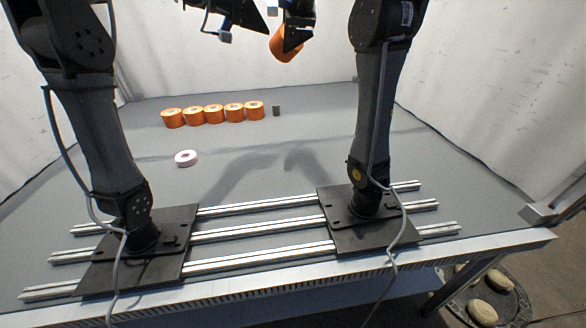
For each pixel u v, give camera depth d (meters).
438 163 0.659
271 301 0.818
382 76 0.291
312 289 0.847
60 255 0.439
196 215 0.508
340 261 0.428
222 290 0.393
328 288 0.848
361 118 0.367
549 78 0.481
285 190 0.589
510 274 1.052
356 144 0.399
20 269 0.435
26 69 0.689
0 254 0.464
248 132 0.857
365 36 0.289
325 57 1.226
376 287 0.845
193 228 0.500
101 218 0.533
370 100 0.337
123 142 0.345
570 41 0.444
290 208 0.538
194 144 0.799
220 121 0.926
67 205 0.573
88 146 0.317
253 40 1.123
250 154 0.734
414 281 0.857
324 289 0.845
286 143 0.782
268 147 0.765
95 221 0.348
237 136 0.835
